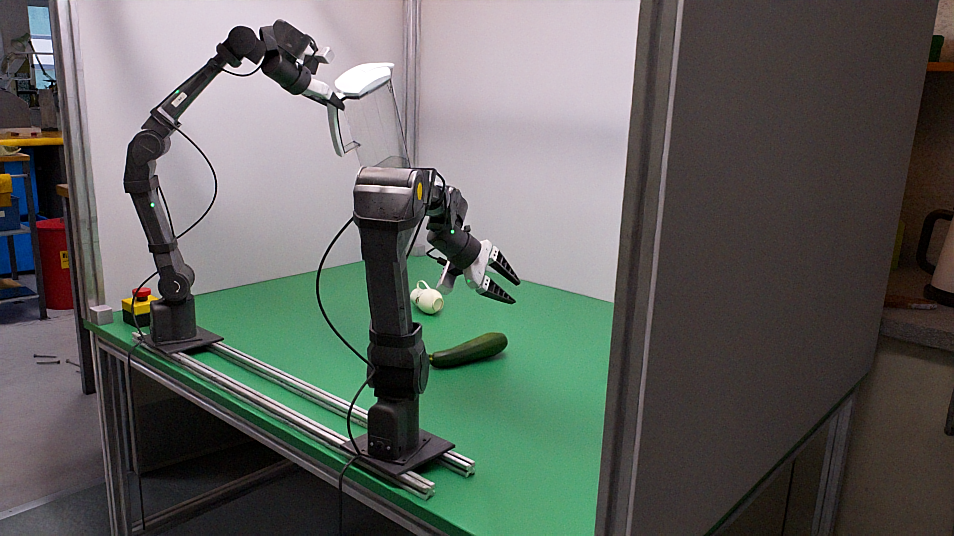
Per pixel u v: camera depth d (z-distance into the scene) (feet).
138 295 5.587
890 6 3.869
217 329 5.604
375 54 7.408
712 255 2.725
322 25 6.873
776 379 3.620
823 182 3.579
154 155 4.708
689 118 2.370
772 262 3.243
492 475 3.687
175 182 6.094
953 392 5.084
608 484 2.681
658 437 2.674
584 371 5.051
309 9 6.735
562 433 4.152
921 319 5.302
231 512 7.798
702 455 3.049
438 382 4.782
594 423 4.288
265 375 4.731
